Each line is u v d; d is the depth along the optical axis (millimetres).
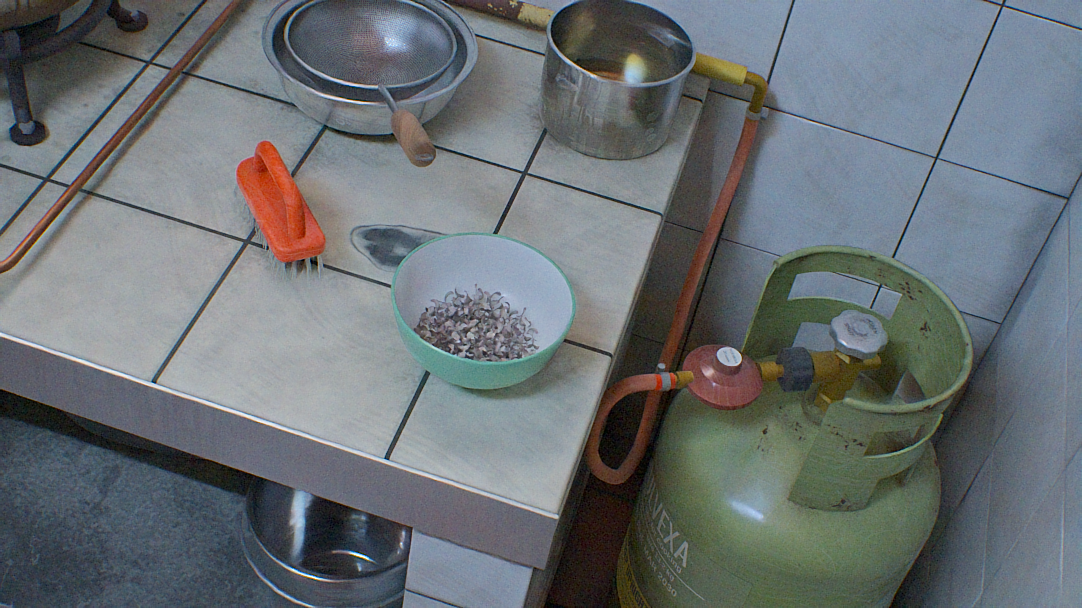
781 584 1363
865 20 1428
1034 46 1394
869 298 1675
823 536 1342
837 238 1628
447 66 1337
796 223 1629
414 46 1443
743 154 1541
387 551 1669
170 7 1467
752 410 1396
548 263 1174
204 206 1264
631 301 1264
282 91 1396
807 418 1386
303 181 1307
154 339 1146
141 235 1226
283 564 1436
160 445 1738
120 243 1216
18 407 1767
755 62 1498
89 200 1247
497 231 1299
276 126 1357
